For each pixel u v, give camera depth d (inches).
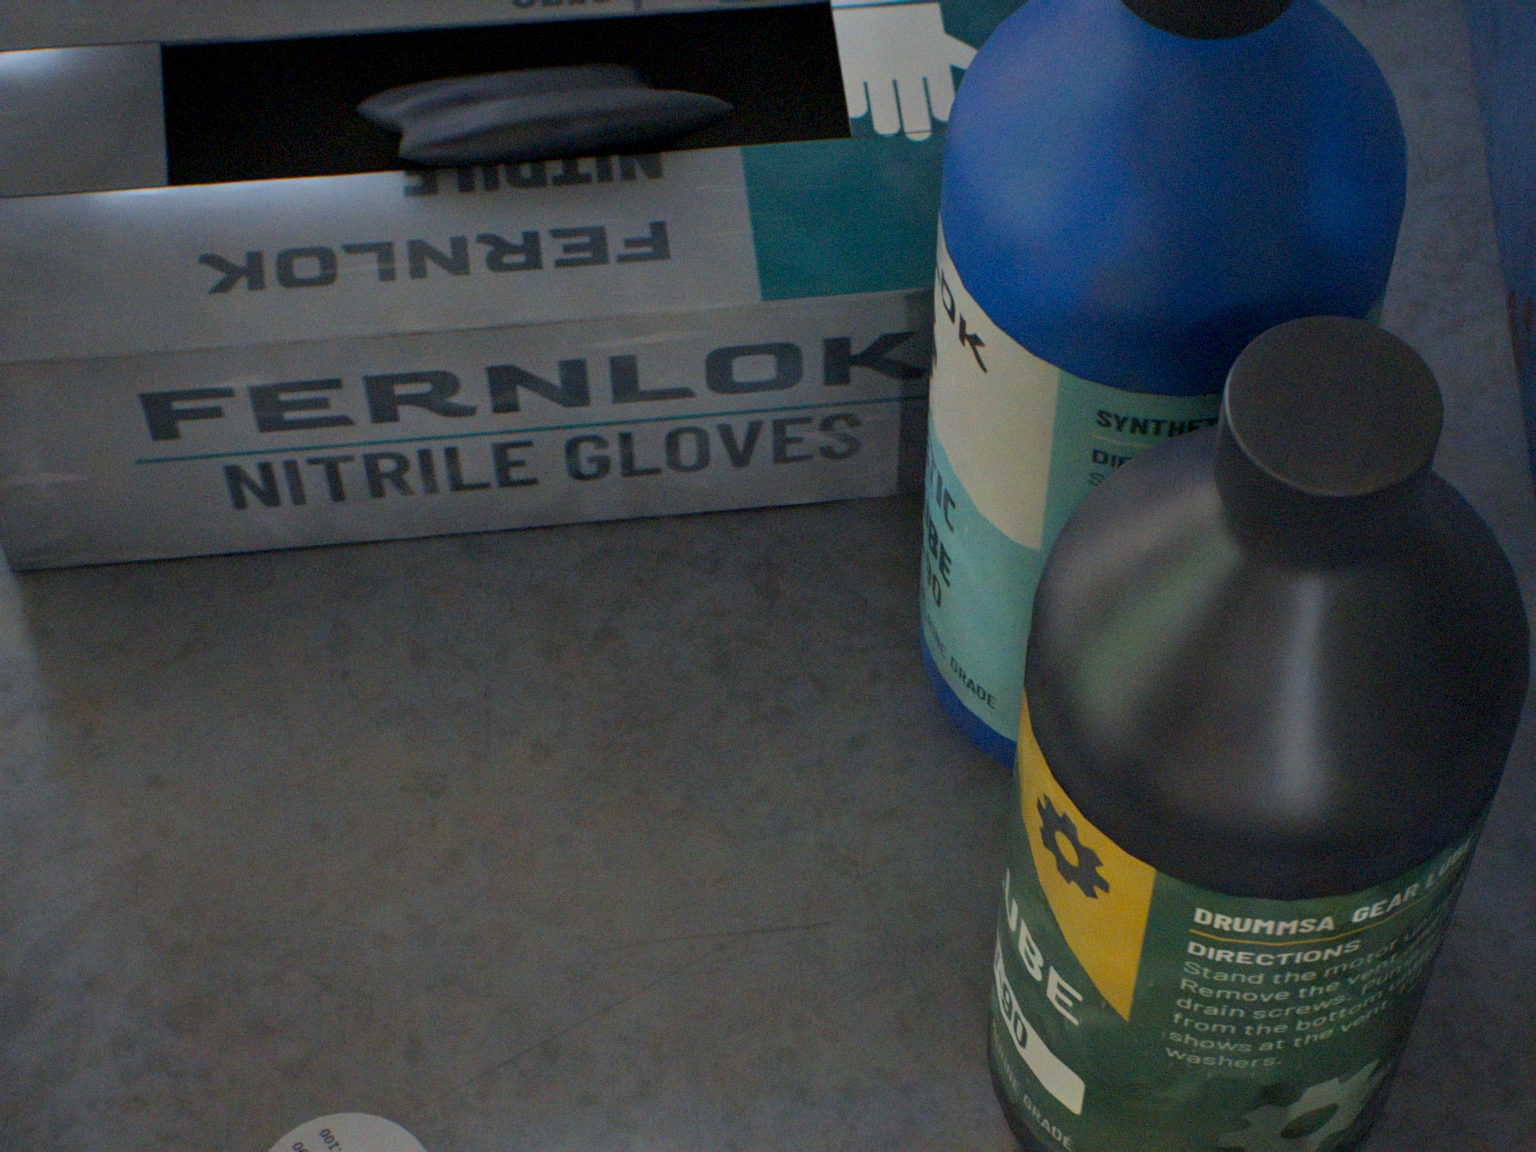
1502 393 32.90
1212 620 22.22
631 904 29.94
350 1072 29.08
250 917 29.71
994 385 26.09
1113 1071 26.35
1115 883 23.93
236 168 30.75
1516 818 30.75
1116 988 25.19
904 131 30.10
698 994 29.58
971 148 24.99
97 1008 29.25
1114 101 24.07
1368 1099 27.54
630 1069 29.22
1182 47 23.71
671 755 30.65
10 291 28.84
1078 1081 26.88
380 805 30.27
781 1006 29.56
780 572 31.60
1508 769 30.98
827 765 30.68
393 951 29.62
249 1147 28.73
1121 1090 26.54
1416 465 21.06
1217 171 24.13
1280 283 24.59
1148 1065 25.97
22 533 30.66
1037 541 27.36
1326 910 23.58
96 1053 29.06
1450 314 33.30
